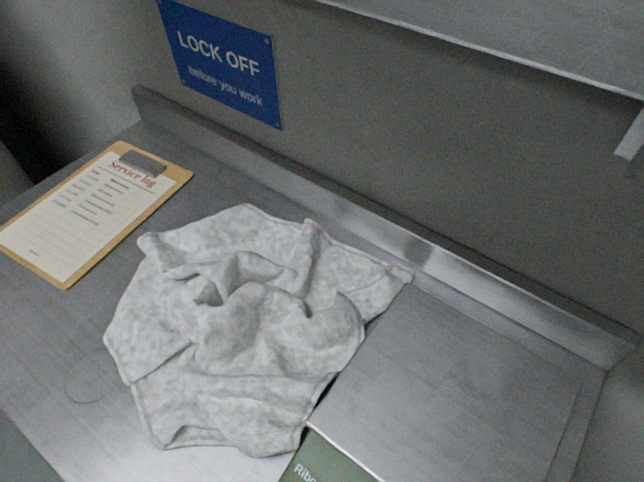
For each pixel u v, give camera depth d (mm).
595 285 435
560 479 410
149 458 427
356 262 566
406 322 466
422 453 385
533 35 99
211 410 425
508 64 345
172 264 529
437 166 459
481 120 392
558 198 396
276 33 474
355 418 405
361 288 536
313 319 465
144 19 609
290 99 531
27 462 1213
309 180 585
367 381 426
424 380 426
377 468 378
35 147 1493
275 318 501
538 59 101
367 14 121
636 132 318
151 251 530
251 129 626
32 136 1433
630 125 320
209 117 674
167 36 596
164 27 587
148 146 728
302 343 490
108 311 532
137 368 472
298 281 515
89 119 1003
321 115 516
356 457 384
